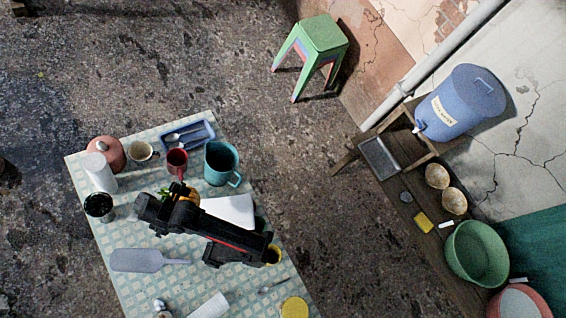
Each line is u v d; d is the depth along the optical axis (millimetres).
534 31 1441
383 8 2048
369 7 2129
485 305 1783
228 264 1274
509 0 1478
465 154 1934
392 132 2101
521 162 1684
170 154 1332
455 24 1715
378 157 1987
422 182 2002
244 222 1218
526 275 1967
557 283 1824
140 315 1133
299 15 2756
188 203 822
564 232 1695
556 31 1378
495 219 1921
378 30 2134
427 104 1684
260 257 890
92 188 1259
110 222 1227
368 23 2182
